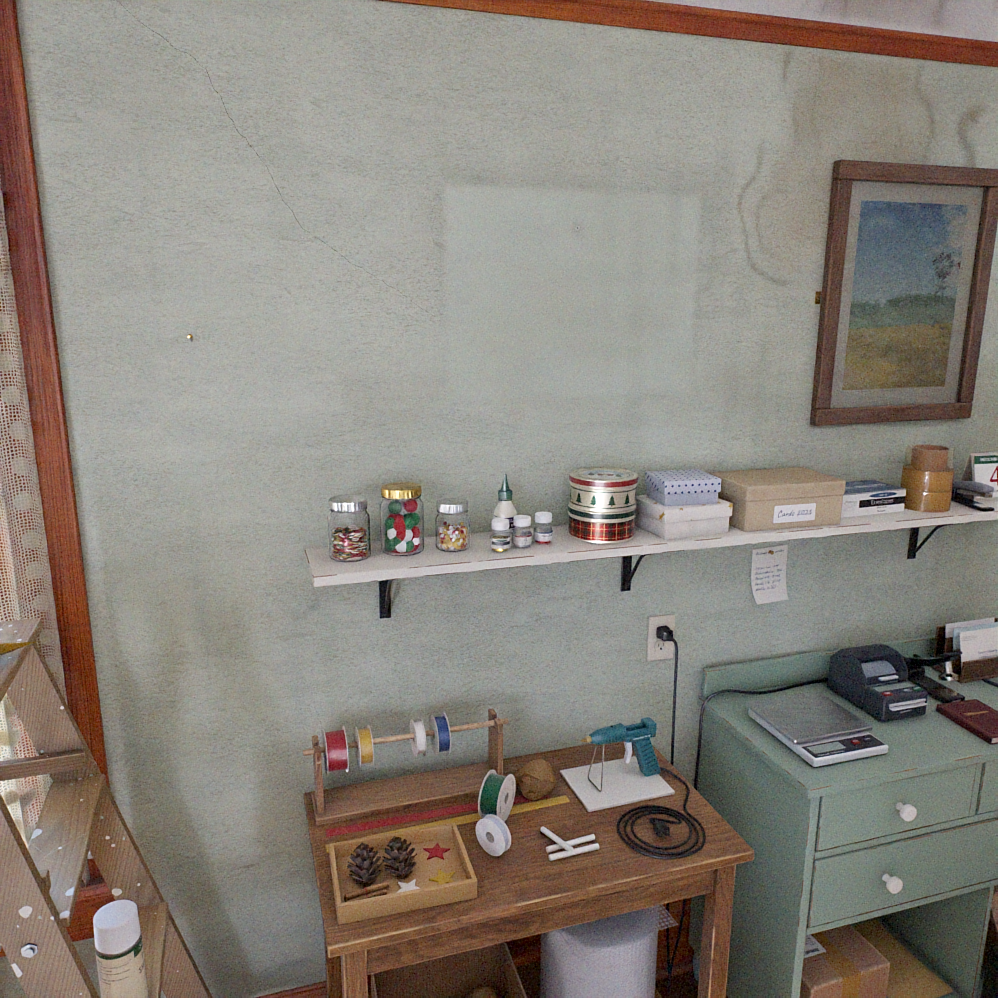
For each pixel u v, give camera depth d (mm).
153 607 1593
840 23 1731
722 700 1974
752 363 1876
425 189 1573
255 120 1459
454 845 1560
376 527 1693
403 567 1528
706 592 1978
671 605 1955
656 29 1633
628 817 1650
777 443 1945
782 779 1728
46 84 1355
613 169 1676
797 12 1721
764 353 1879
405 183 1560
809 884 1693
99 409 1487
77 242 1418
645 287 1755
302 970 1871
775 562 2019
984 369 2084
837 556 2074
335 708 1754
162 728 1651
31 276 1391
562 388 1749
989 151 1943
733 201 1773
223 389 1543
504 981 1857
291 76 1461
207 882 1753
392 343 1619
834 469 2012
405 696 1798
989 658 2074
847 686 1966
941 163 1910
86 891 1629
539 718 1914
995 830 1827
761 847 1818
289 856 1798
